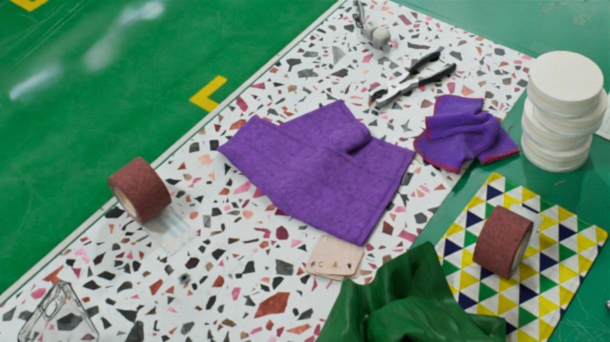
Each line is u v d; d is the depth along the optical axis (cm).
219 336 88.6
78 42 255.9
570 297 90.8
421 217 100.9
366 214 100.6
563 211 100.7
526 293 91.4
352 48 128.6
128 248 98.5
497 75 122.2
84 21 265.0
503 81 121.1
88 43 255.4
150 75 241.7
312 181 103.9
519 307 90.0
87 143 219.4
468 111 109.8
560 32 130.5
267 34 256.1
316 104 118.3
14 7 272.8
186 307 91.6
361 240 97.1
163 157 110.8
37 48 254.1
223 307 91.5
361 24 131.6
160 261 96.8
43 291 93.9
